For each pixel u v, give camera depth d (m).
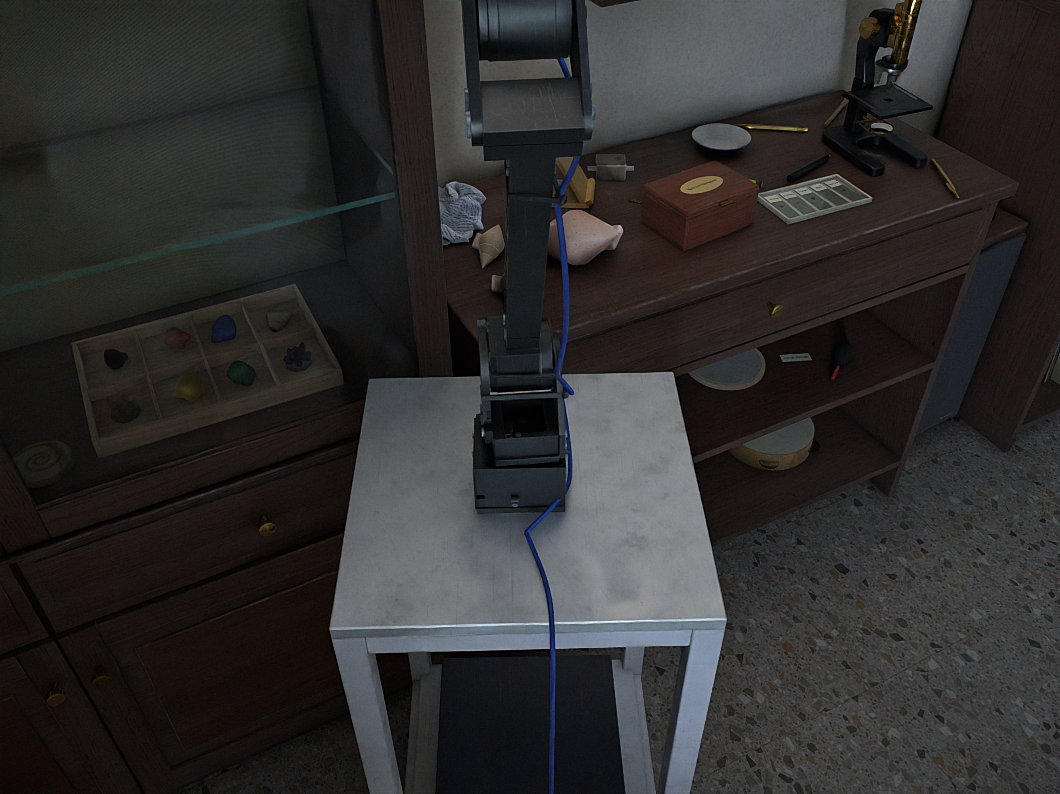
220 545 1.310
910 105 1.636
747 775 1.669
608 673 1.462
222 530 1.296
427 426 1.127
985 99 2.018
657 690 1.798
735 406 1.806
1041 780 1.657
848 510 2.136
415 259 1.181
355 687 0.979
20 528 1.145
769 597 1.958
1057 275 1.993
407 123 1.067
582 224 1.397
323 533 1.395
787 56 1.840
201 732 1.537
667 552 0.979
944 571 2.004
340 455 1.319
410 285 1.201
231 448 1.223
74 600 1.247
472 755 1.362
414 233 1.158
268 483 1.284
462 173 1.654
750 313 1.532
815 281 1.562
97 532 1.188
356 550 0.985
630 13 1.621
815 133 1.788
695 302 1.458
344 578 0.958
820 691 1.793
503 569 0.964
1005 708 1.762
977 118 2.050
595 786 1.326
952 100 2.093
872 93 1.675
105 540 1.213
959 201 1.591
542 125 0.633
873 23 1.591
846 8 1.838
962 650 1.857
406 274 1.196
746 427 1.762
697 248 1.488
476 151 1.641
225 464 1.233
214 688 1.487
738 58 1.787
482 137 0.639
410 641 0.931
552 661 0.895
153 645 1.369
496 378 0.952
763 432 1.763
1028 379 2.142
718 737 1.724
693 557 0.973
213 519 1.276
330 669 1.597
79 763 1.452
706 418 1.781
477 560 0.973
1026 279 2.065
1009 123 1.984
